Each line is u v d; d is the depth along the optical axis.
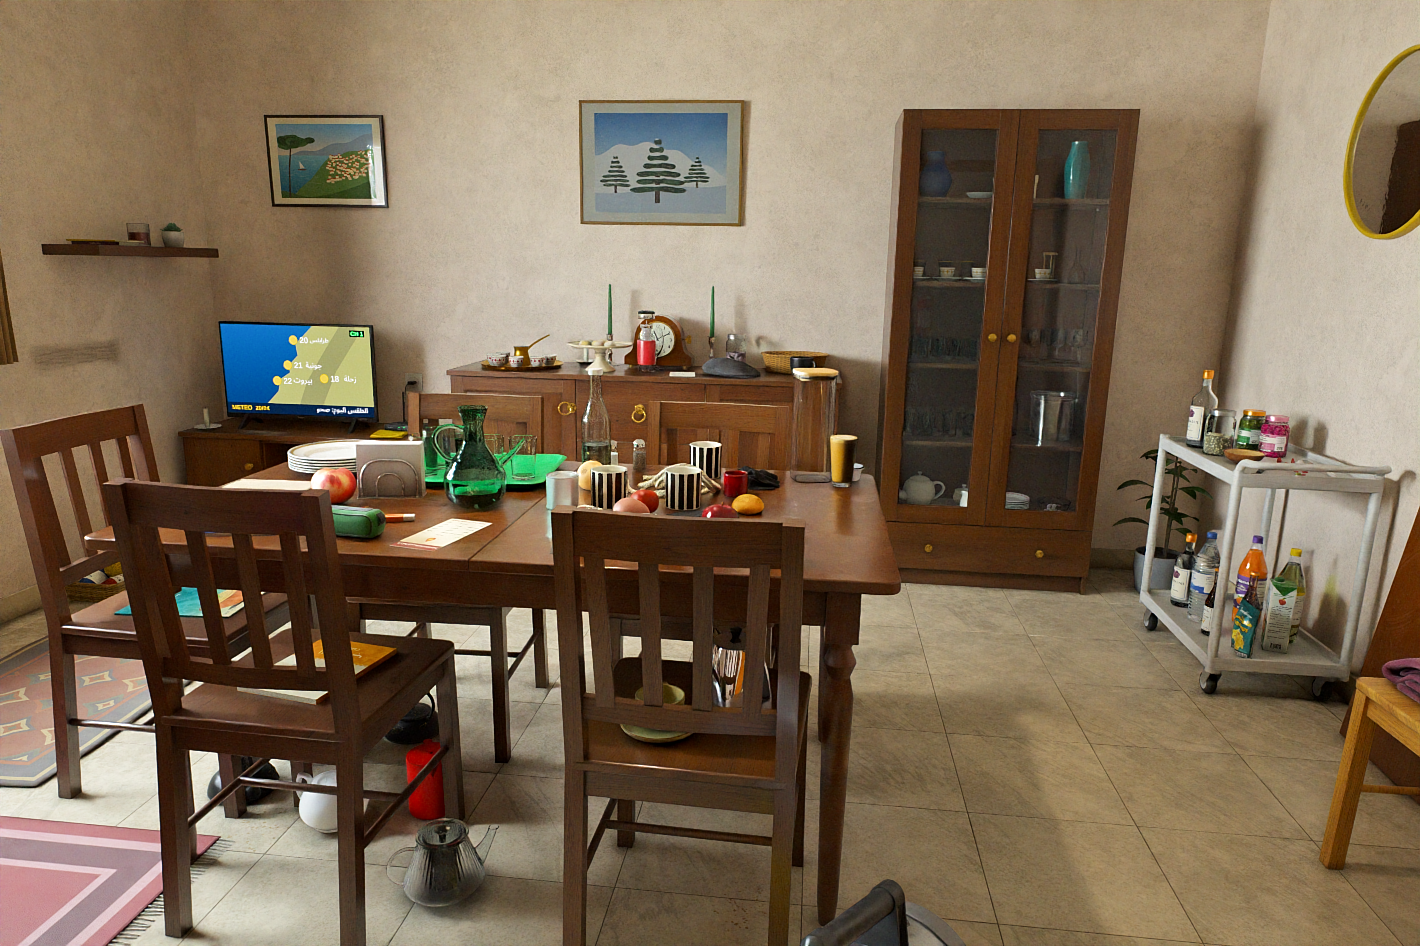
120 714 2.666
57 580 2.159
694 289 4.144
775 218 4.037
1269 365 3.522
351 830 1.721
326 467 2.312
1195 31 3.692
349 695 1.677
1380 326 2.840
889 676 3.033
